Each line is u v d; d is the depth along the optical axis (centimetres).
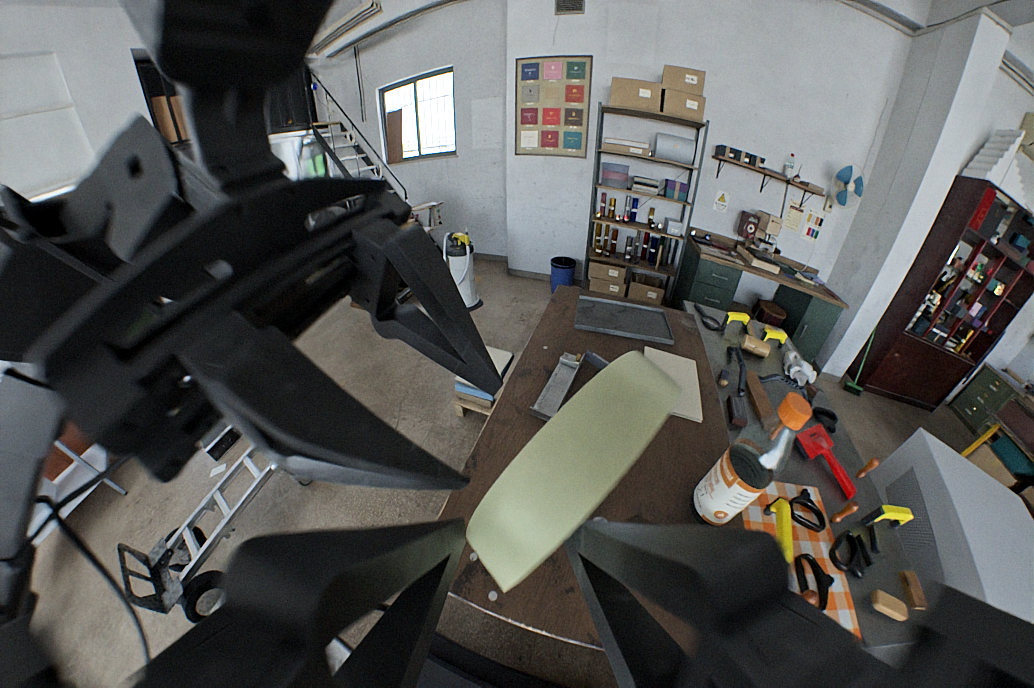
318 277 10.9
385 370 203.9
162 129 100.0
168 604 37.5
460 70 241.2
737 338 93.1
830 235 181.7
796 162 164.6
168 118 101.0
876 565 26.7
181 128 117.3
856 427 154.4
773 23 108.2
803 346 200.9
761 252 199.0
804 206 181.5
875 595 21.6
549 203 280.1
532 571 30.7
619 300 88.3
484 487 40.1
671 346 69.9
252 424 5.1
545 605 27.3
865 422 157.2
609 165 213.2
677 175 220.5
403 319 11.9
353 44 231.2
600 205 254.2
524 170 265.9
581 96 204.4
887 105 94.1
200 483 99.8
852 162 136.8
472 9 193.4
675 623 24.3
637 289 270.6
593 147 232.1
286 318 7.9
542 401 54.2
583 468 6.7
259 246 6.3
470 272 258.0
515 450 45.7
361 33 213.2
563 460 6.9
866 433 147.7
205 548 60.1
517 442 47.0
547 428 7.4
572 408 7.5
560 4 155.4
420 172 335.5
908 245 109.3
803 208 183.0
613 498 39.1
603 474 6.5
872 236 139.1
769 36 115.9
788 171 166.1
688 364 63.4
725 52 139.5
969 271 82.2
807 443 51.5
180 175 5.4
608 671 72.0
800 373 76.7
